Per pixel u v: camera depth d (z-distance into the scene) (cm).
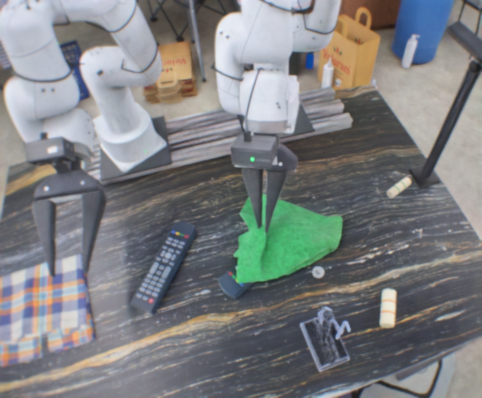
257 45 56.8
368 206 86.7
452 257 79.2
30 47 47.4
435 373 142.3
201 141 96.4
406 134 100.9
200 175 91.0
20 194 86.6
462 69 266.2
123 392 61.6
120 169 87.1
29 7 45.1
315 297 73.6
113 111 77.2
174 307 71.6
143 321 69.7
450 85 253.6
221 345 67.6
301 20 75.4
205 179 90.4
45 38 48.7
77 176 60.0
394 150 97.2
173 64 234.9
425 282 75.7
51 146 53.1
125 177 89.1
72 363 63.9
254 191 70.7
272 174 68.6
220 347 67.4
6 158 206.9
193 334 68.6
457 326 70.2
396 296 73.9
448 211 86.3
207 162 93.5
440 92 248.3
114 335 67.7
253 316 71.1
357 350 67.6
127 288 73.5
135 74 67.4
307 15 76.4
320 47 78.3
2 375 61.1
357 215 85.2
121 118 79.4
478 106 241.4
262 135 65.4
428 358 66.6
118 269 75.9
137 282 74.4
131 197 86.8
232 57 58.6
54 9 50.2
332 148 97.1
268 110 62.5
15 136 218.1
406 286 75.2
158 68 70.2
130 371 63.9
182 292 73.5
